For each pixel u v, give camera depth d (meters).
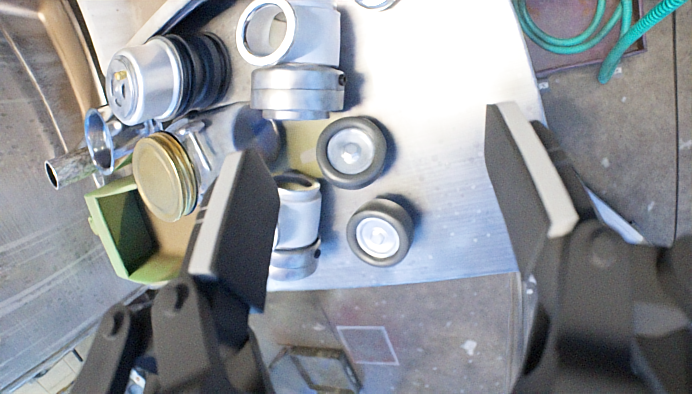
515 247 0.068
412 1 0.234
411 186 0.302
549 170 0.055
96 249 0.541
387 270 0.352
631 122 0.835
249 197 0.079
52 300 0.441
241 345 0.067
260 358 0.068
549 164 0.056
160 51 0.250
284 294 1.827
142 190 0.246
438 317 1.471
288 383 2.298
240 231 0.072
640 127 0.827
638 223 0.942
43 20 0.429
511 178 0.065
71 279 0.480
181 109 0.298
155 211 0.249
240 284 0.068
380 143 0.268
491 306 1.337
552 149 0.063
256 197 0.082
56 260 0.460
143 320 0.060
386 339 1.663
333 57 0.240
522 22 0.733
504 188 0.071
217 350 0.051
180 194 0.223
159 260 0.480
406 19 0.242
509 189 0.067
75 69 0.451
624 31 0.608
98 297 0.523
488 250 0.297
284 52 0.202
